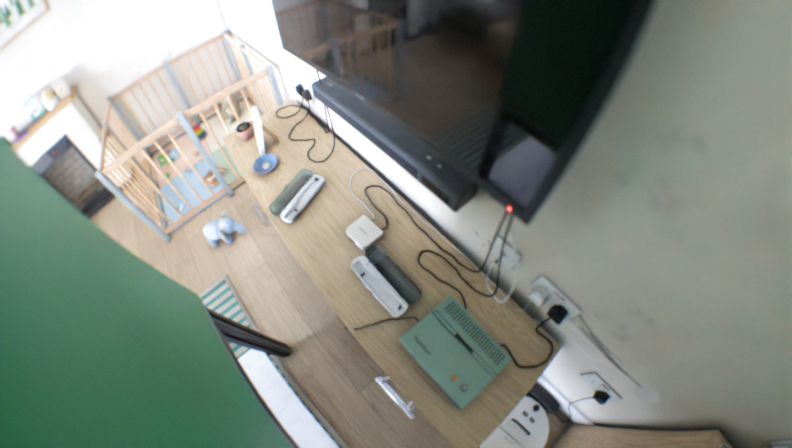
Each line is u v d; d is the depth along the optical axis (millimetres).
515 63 305
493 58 325
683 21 177
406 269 865
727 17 130
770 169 156
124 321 259
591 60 229
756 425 200
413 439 953
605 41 204
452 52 370
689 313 339
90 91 1221
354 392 1066
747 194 196
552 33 244
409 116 549
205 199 1618
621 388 592
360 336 749
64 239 212
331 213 978
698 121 224
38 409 72
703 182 251
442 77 417
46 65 841
